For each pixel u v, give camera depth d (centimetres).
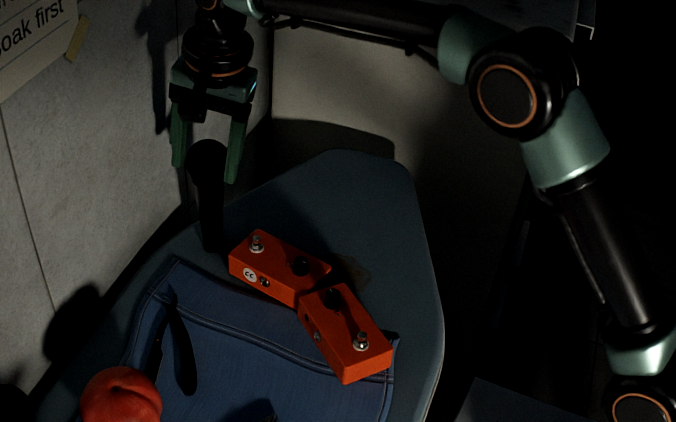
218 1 59.9
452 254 124.1
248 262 82.9
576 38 336.7
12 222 61.2
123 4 68.5
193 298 82.2
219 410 71.1
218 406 71.5
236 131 73.1
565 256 216.3
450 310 132.9
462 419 81.4
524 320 195.2
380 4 50.1
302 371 75.9
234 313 81.1
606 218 45.5
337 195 98.7
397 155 114.9
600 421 170.2
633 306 46.6
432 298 85.7
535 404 83.6
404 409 73.3
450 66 46.7
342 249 90.8
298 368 76.1
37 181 63.5
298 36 107.0
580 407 173.4
